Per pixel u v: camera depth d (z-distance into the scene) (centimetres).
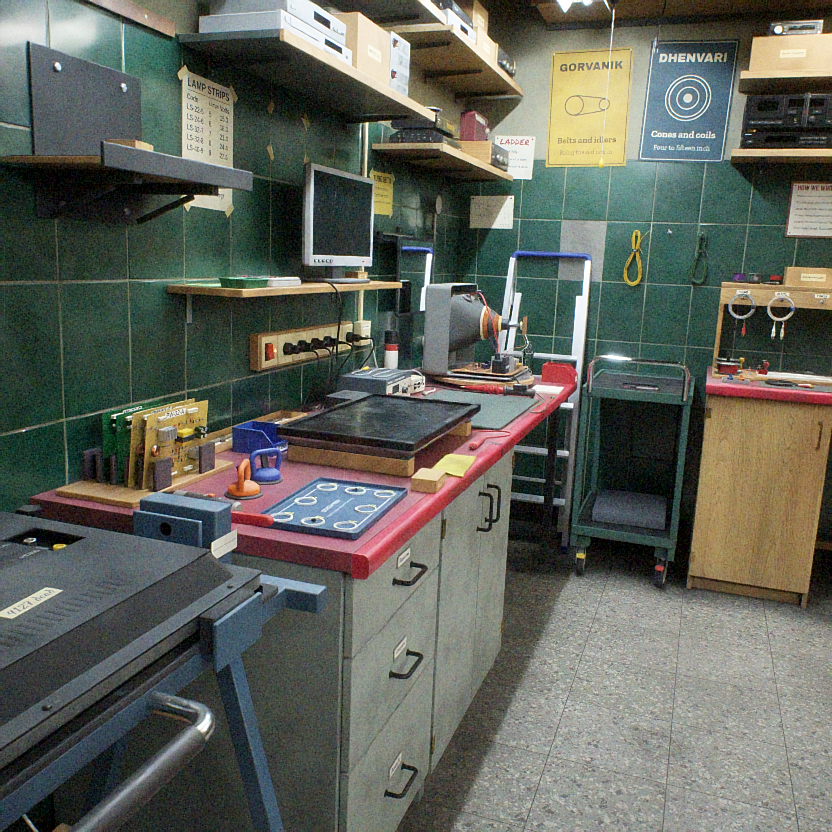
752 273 350.9
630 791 200.3
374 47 219.6
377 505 155.4
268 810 128.9
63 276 155.6
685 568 350.6
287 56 183.6
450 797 195.2
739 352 358.0
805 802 199.0
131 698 82.2
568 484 363.2
